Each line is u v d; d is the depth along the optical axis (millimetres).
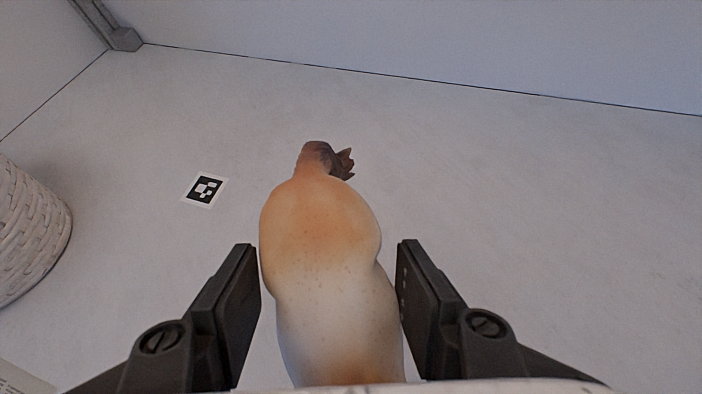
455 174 400
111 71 607
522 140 420
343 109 486
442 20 416
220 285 80
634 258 322
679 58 365
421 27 433
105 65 621
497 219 360
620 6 341
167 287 352
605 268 319
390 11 428
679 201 352
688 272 310
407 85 503
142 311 340
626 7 340
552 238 342
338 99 500
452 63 465
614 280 312
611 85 418
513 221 357
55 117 544
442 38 437
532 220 356
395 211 379
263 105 510
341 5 443
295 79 539
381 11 432
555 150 406
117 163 468
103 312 343
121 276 365
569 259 328
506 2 373
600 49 384
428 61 475
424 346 81
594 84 424
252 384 292
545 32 388
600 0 342
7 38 501
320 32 493
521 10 375
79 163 475
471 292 319
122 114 531
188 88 554
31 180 371
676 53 362
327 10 457
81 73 613
